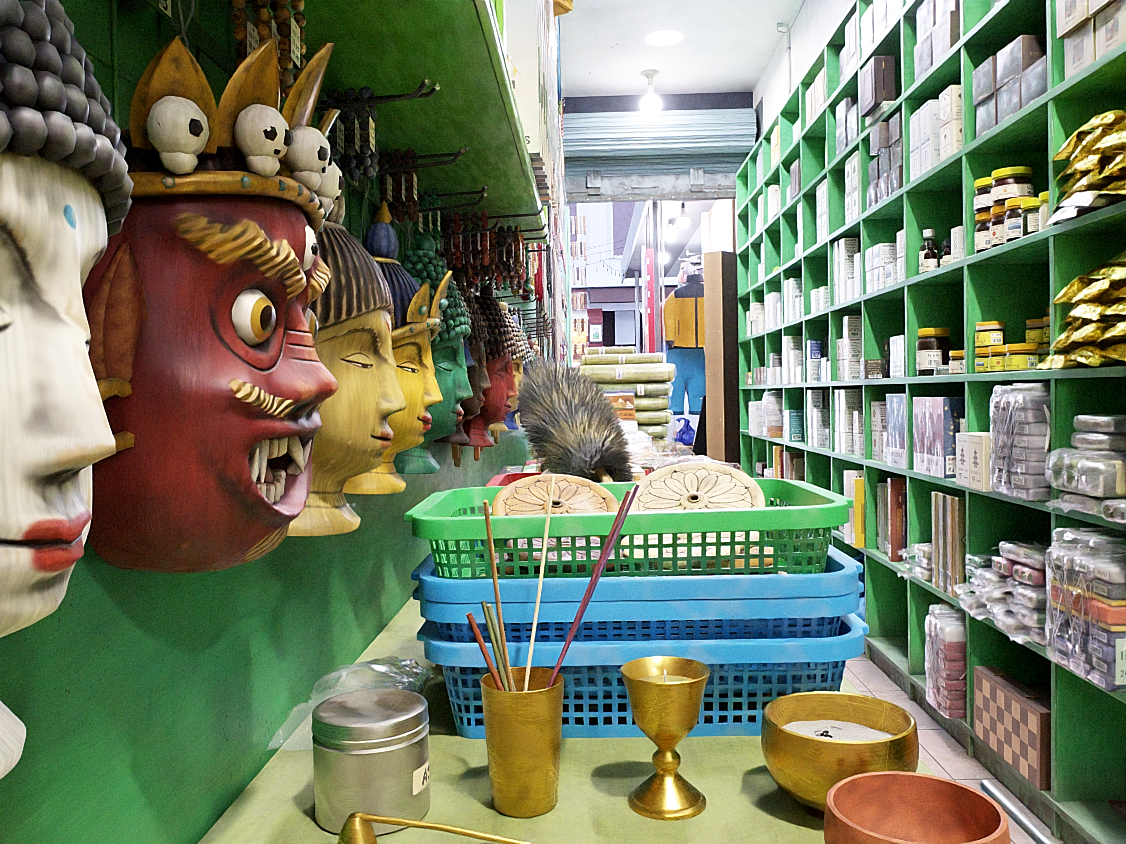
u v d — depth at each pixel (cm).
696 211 895.9
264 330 44.9
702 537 71.9
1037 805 204.7
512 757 58.7
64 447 26.4
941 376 253.1
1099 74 175.6
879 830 50.5
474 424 160.1
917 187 273.2
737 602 70.0
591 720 74.9
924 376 266.3
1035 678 238.1
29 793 40.3
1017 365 212.2
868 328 324.5
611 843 55.6
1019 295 235.2
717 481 91.7
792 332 457.6
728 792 62.3
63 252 26.7
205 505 43.7
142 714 50.7
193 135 40.1
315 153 47.8
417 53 79.1
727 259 592.3
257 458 45.1
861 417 344.5
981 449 219.2
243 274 44.0
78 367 27.0
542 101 124.1
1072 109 190.0
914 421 274.8
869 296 316.1
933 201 278.8
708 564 75.4
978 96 225.3
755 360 546.9
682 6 502.9
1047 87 193.8
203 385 42.0
